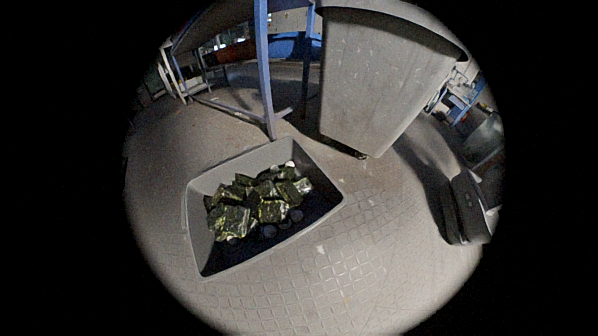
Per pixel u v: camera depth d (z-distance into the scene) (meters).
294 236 0.219
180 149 0.500
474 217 0.200
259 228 0.297
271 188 0.340
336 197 0.327
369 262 0.302
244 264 0.164
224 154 0.522
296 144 0.416
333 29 0.180
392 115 0.295
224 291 0.182
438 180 0.584
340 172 0.535
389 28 0.124
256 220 0.300
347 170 0.547
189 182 0.253
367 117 0.349
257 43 0.226
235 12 0.206
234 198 0.328
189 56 0.975
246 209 0.278
